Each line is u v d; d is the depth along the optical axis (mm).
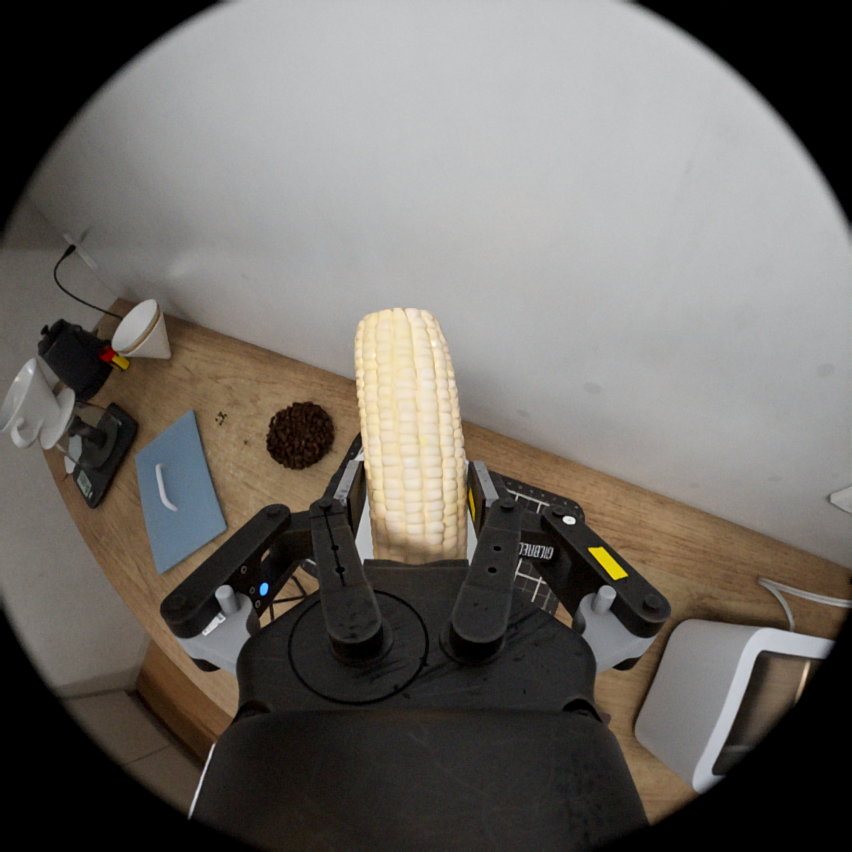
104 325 582
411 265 189
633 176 88
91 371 449
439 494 133
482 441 351
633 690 215
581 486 317
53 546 559
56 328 366
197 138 135
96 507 358
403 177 134
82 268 500
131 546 327
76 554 645
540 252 142
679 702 159
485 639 54
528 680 51
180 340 489
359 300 245
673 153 72
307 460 337
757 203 65
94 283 550
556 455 335
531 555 109
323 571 74
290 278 254
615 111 70
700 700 140
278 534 98
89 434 306
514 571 75
